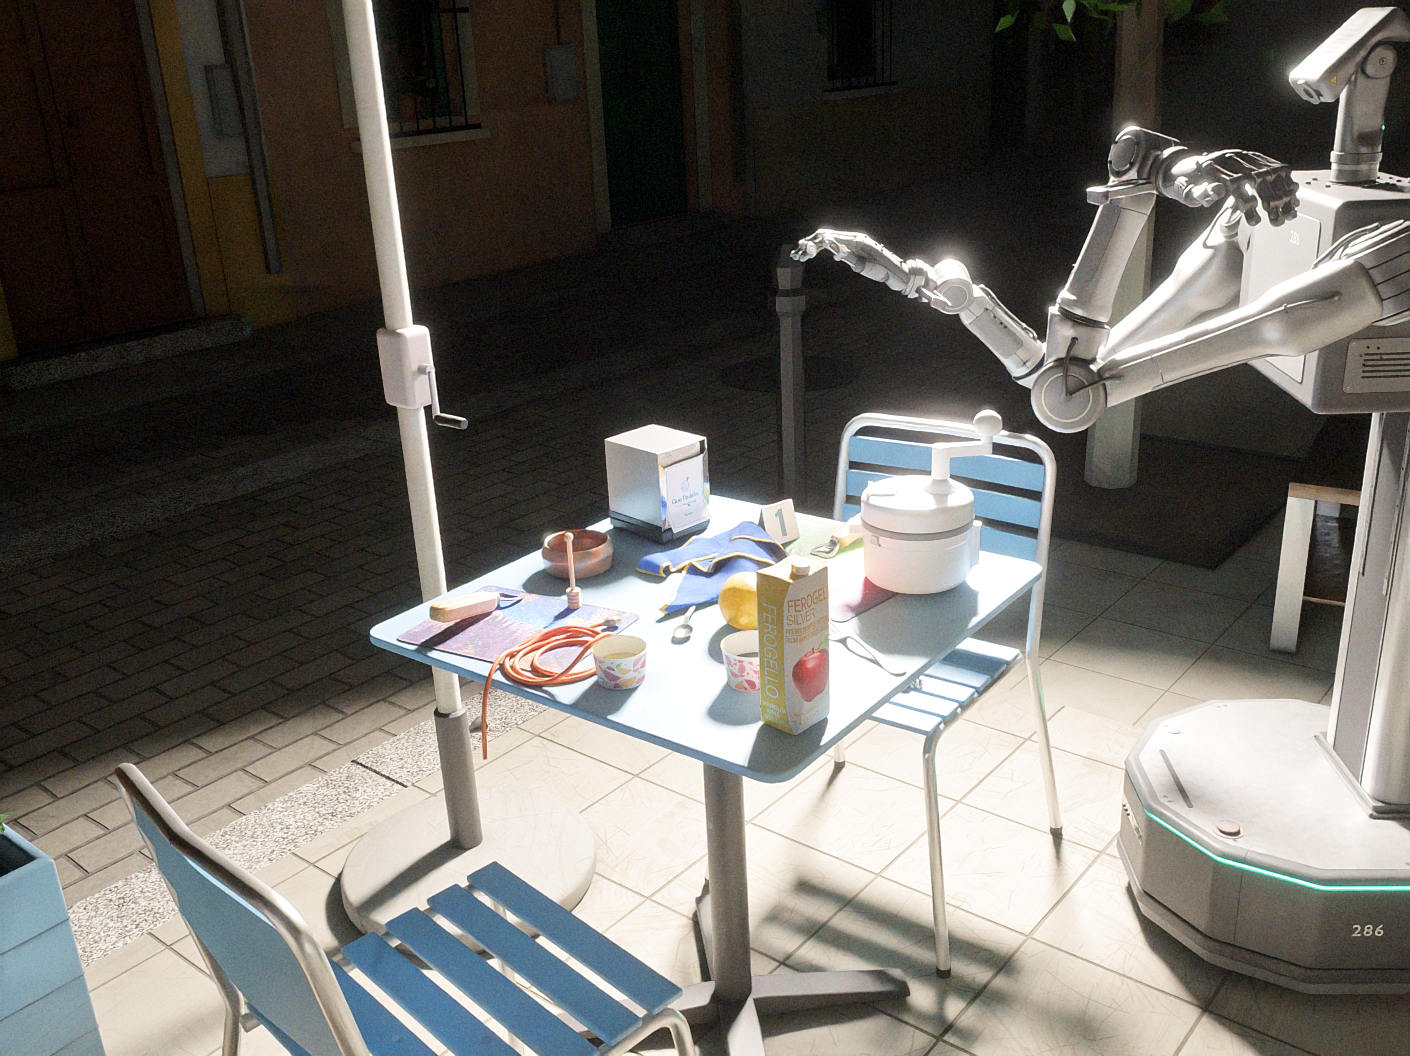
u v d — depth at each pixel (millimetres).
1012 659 2349
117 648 3578
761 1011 2112
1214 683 3108
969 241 9281
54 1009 1936
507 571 1999
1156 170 1699
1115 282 1811
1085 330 1825
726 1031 2041
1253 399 5294
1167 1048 2028
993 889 2414
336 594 3859
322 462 5079
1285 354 1728
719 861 2002
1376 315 1660
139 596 3913
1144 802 2214
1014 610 3537
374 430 5459
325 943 2358
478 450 5136
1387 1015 2072
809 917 2364
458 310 7779
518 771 2878
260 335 7367
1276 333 1709
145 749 3052
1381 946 2026
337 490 4756
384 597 3822
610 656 1663
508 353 6677
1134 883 2278
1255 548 3859
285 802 2809
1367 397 1825
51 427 5747
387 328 2127
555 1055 1475
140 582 4017
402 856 2474
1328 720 2418
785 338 3740
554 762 2906
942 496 1827
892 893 2417
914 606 1813
